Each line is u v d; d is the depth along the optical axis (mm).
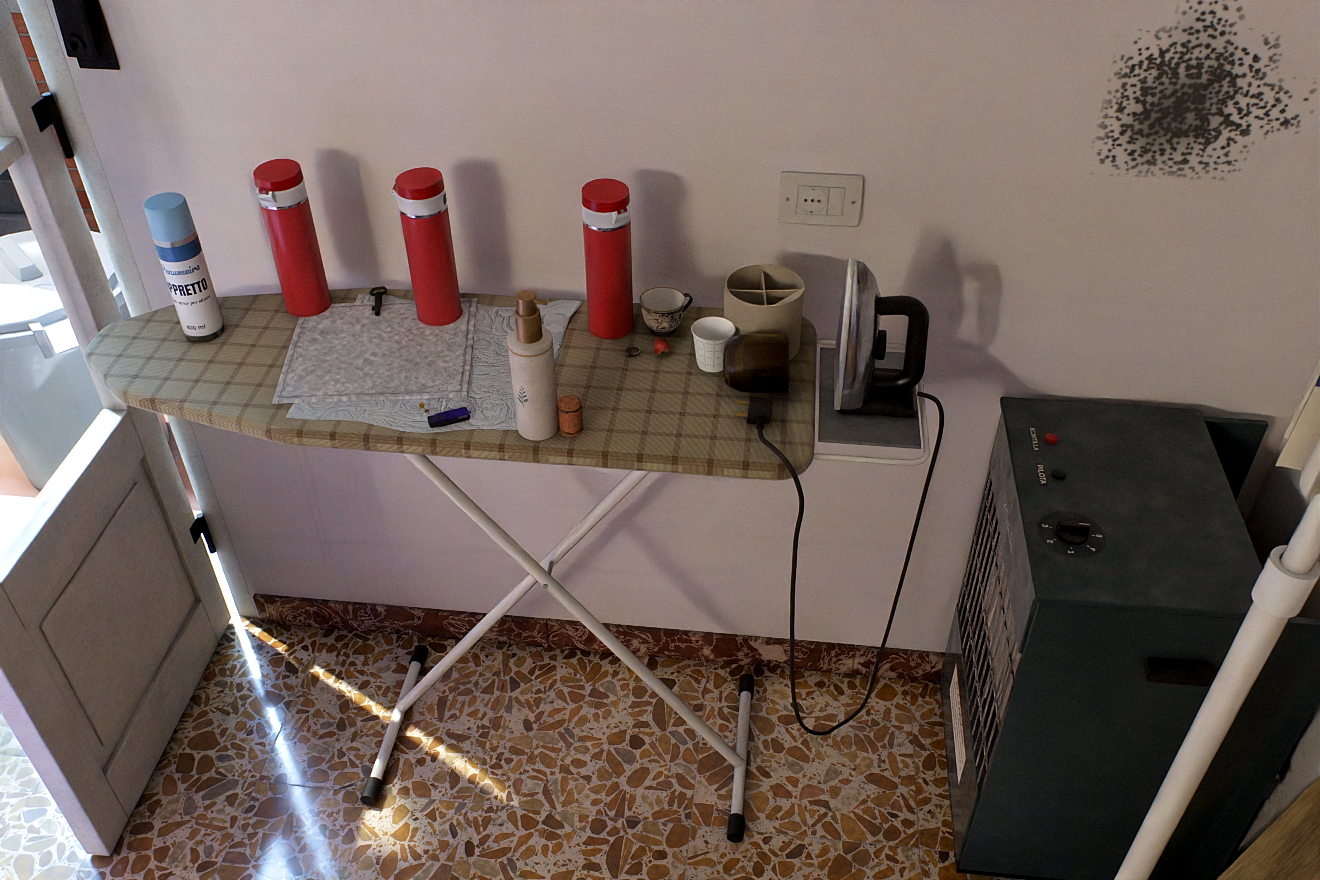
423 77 1606
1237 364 1748
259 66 1624
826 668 2291
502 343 1656
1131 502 1610
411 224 1578
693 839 2019
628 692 2265
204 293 1623
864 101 1554
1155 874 1844
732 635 2271
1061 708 1612
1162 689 1563
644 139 1627
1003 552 1707
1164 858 1813
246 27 1590
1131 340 1743
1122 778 1696
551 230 1739
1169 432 1728
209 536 2260
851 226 1669
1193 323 1712
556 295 1813
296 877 1969
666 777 2116
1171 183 1577
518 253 1772
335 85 1629
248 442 2096
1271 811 1774
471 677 2296
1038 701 1608
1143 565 1517
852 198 1638
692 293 1781
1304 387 1760
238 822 2050
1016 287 1708
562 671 2306
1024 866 1873
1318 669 1503
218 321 1664
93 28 1612
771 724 2204
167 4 1582
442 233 1598
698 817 2052
